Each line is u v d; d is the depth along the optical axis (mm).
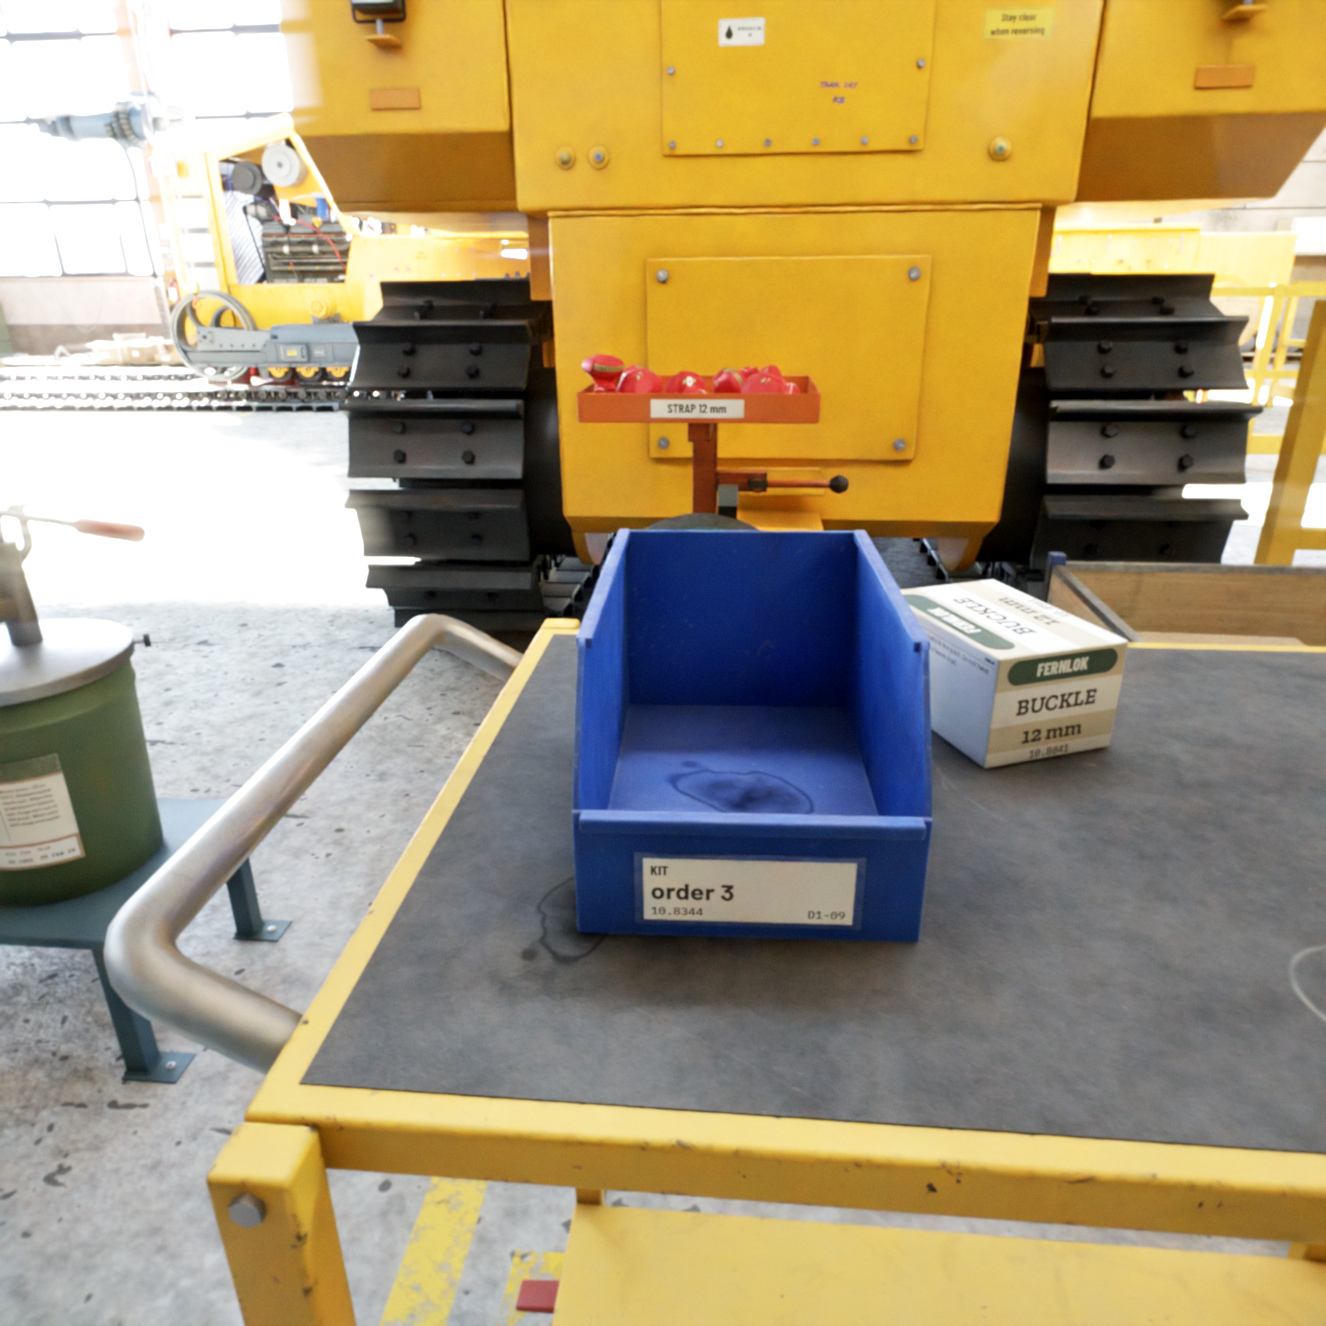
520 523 2659
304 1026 367
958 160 2151
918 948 406
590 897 410
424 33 2153
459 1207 1259
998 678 530
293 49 2189
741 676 618
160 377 11187
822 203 2213
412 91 2194
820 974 391
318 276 9568
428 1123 325
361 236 9066
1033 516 2719
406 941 413
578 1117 326
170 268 14704
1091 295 2661
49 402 9367
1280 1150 311
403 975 393
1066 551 2561
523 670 702
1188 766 555
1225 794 524
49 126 13367
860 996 379
